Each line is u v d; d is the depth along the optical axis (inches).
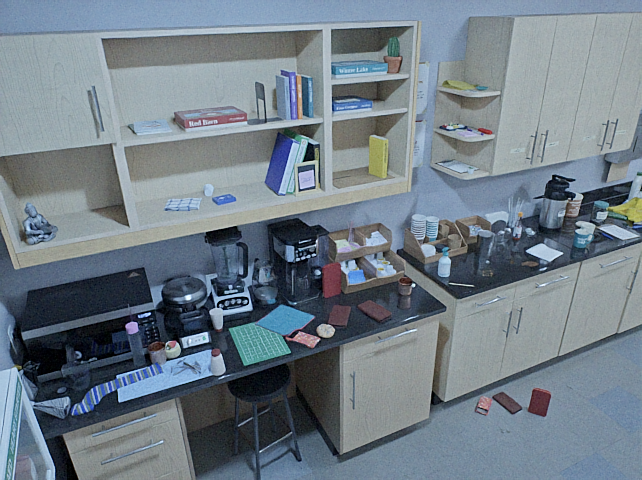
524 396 126.19
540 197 129.13
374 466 107.93
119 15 77.77
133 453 79.60
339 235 110.79
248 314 96.84
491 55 102.45
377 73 90.32
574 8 117.59
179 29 71.48
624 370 134.34
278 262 103.39
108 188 87.17
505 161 109.69
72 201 85.42
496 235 130.04
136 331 82.44
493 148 107.48
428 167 117.59
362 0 94.04
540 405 118.92
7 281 86.40
